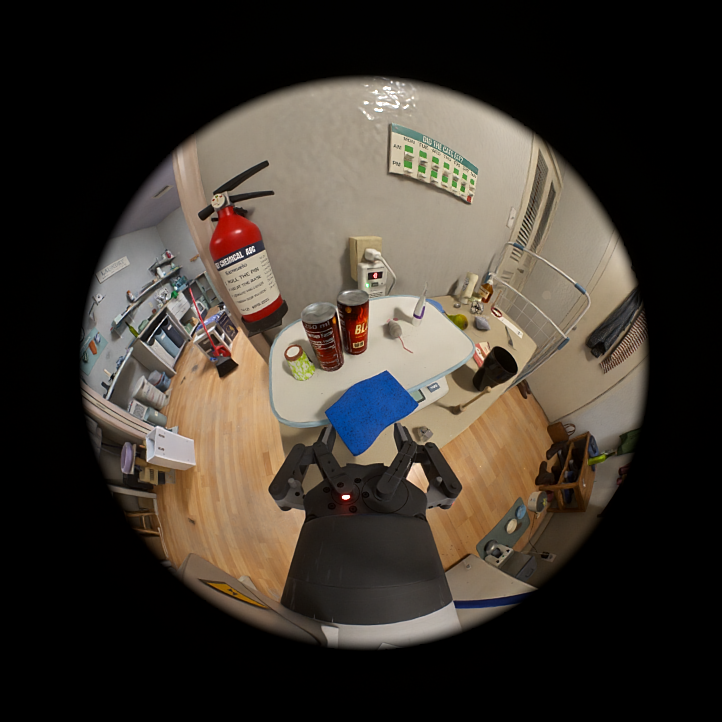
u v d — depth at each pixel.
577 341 0.450
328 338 0.204
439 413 0.271
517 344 0.410
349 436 0.146
